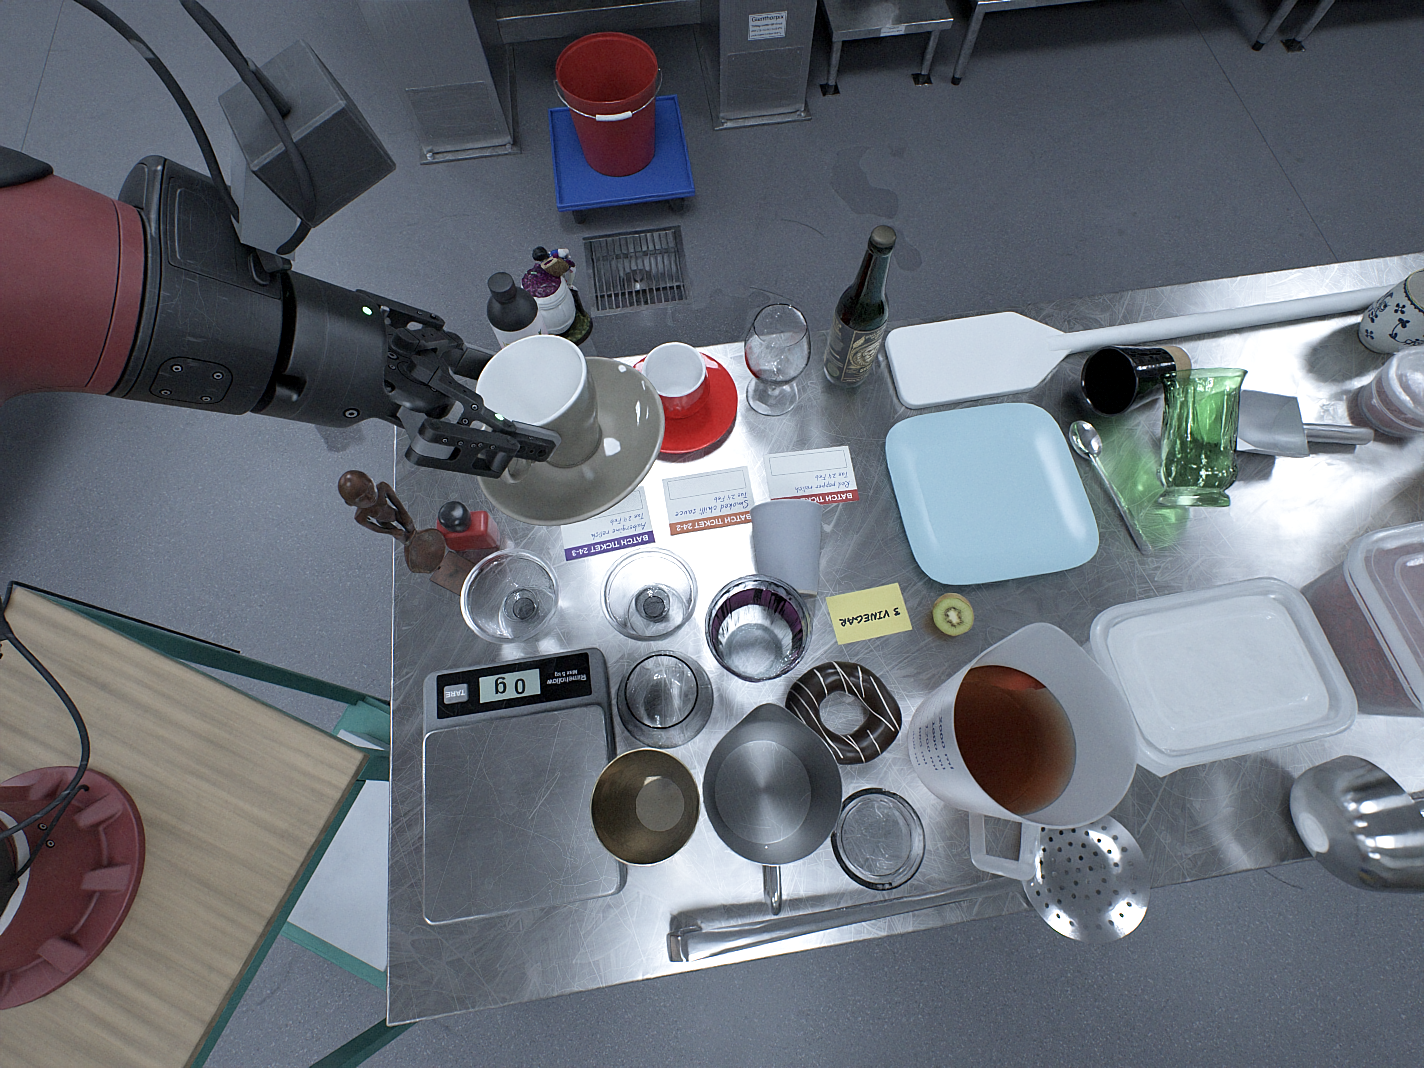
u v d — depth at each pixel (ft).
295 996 4.658
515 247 6.958
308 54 0.962
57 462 6.102
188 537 5.846
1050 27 8.123
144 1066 2.041
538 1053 4.542
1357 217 7.078
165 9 8.267
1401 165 7.333
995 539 2.662
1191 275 6.817
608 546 2.663
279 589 5.680
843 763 2.307
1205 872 2.259
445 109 6.938
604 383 1.807
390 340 1.338
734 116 7.507
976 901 2.230
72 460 6.108
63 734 2.380
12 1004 2.069
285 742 2.369
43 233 0.848
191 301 0.969
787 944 2.187
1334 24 8.133
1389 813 1.978
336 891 4.150
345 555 5.785
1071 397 2.903
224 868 2.230
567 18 7.508
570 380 1.676
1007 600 2.588
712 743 2.406
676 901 2.231
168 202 0.975
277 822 2.279
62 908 2.078
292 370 1.100
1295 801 2.213
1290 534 2.681
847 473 2.772
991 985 4.674
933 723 2.038
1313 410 2.878
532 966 2.167
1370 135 7.491
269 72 0.972
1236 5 8.257
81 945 2.119
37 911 2.008
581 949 2.183
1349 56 7.937
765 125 7.557
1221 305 3.071
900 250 6.936
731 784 2.349
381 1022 3.735
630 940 2.192
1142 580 2.615
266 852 2.246
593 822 1.853
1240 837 2.296
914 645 2.528
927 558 2.601
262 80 0.876
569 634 2.545
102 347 0.918
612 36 6.260
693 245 6.963
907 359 2.891
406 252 6.938
